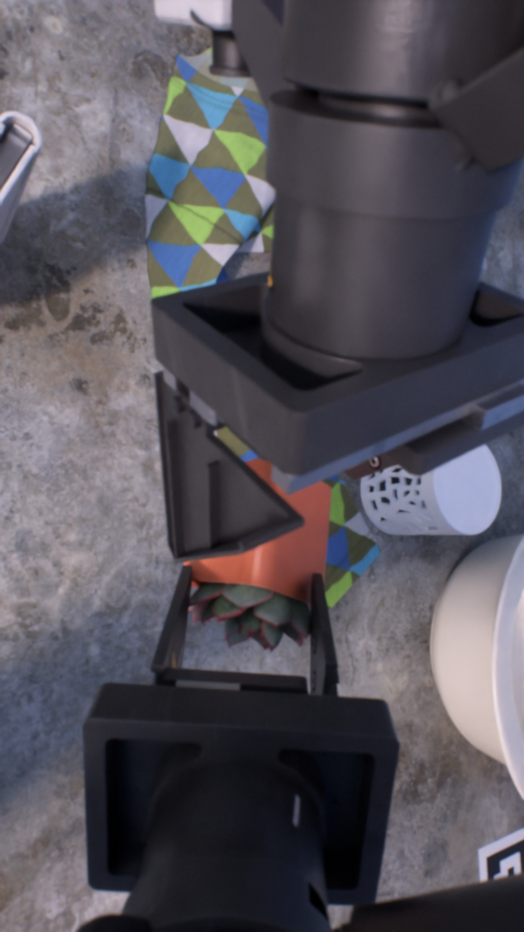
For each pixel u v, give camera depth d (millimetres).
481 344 161
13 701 347
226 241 428
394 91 116
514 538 512
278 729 188
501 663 420
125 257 408
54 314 379
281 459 143
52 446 371
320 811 197
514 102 104
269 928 142
